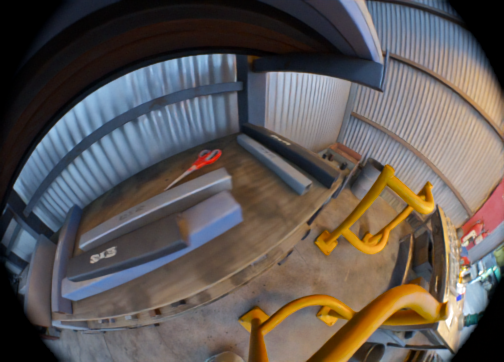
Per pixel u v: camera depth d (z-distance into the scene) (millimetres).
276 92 747
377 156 1477
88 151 246
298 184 266
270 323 449
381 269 787
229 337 526
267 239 205
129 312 67
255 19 78
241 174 327
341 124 1751
